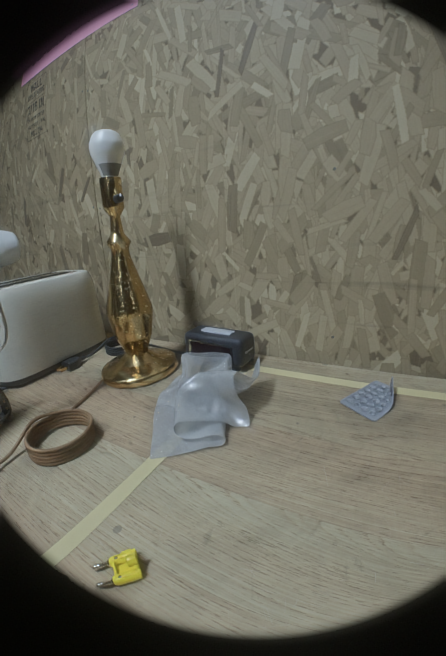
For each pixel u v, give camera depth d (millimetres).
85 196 728
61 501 268
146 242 679
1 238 678
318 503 266
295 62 444
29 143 781
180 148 575
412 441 334
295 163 492
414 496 260
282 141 491
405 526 231
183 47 512
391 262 472
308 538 231
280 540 231
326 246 509
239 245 579
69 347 595
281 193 517
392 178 437
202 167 567
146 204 649
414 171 421
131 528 244
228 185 555
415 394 428
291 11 418
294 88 457
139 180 640
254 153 517
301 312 563
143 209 657
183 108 548
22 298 499
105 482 297
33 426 351
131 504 270
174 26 505
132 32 545
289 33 432
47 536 224
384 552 211
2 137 845
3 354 477
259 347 625
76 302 611
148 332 533
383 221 460
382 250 473
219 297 634
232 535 238
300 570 204
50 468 313
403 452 319
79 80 639
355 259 495
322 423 383
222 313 642
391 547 214
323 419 391
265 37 449
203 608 176
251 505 268
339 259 506
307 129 468
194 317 679
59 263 851
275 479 298
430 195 421
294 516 254
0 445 343
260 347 624
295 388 471
